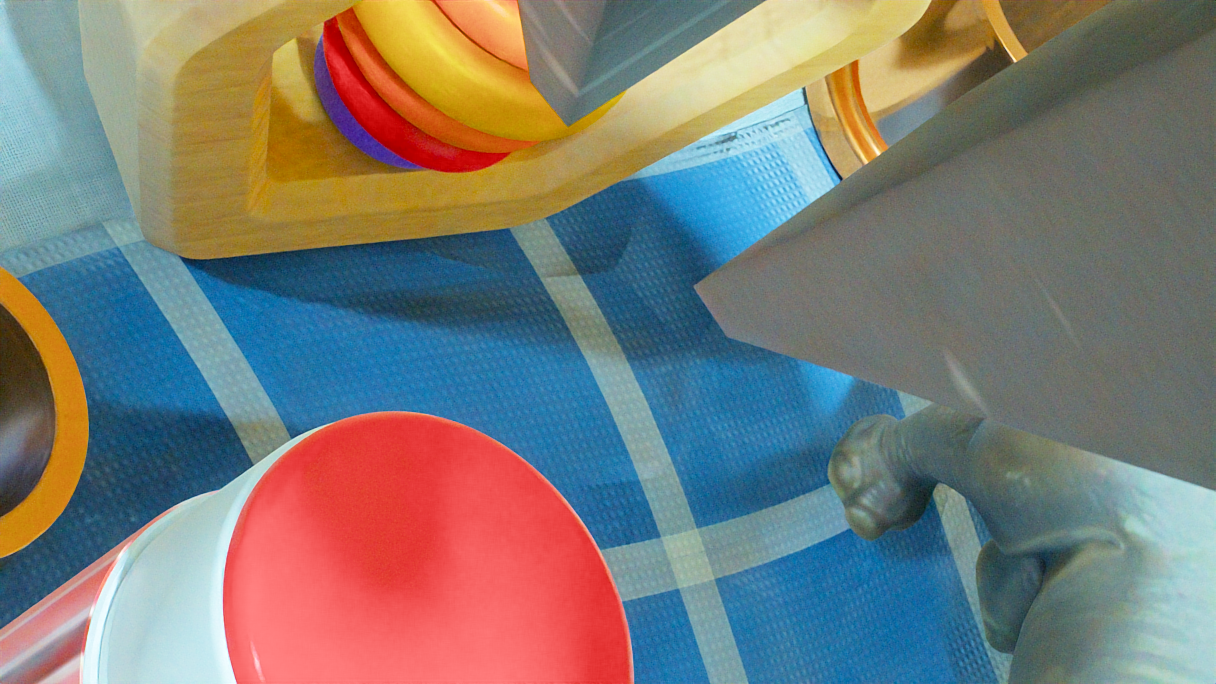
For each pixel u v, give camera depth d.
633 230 0.347
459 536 0.170
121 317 0.294
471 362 0.322
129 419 0.290
